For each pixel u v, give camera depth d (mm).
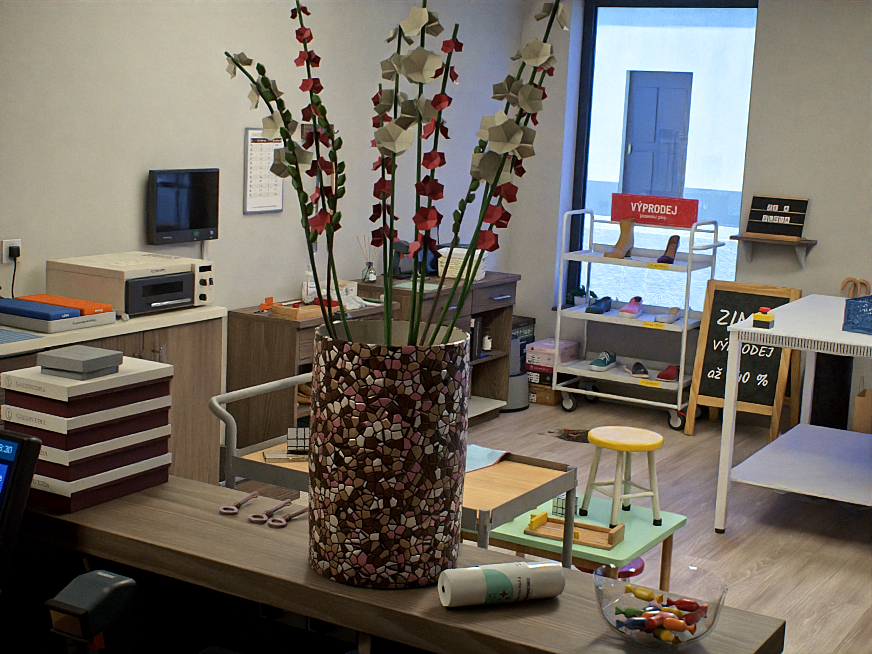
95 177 5164
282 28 6032
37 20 4830
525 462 3452
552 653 1475
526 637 1511
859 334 5382
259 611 1967
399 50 1754
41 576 2196
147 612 2083
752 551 5355
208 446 5114
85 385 1862
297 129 6217
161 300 4835
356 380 1599
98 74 5113
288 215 6238
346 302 6169
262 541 1791
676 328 7212
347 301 6172
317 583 1647
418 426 1607
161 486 2016
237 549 1755
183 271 4947
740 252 7440
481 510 2977
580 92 8000
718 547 5384
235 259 5946
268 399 5880
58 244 5044
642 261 7266
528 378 7823
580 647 1490
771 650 1560
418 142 1556
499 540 4025
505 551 5213
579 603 1622
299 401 6017
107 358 1910
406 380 1593
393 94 1752
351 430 1609
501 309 7332
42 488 1888
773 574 5099
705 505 5949
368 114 6700
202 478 5107
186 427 4991
